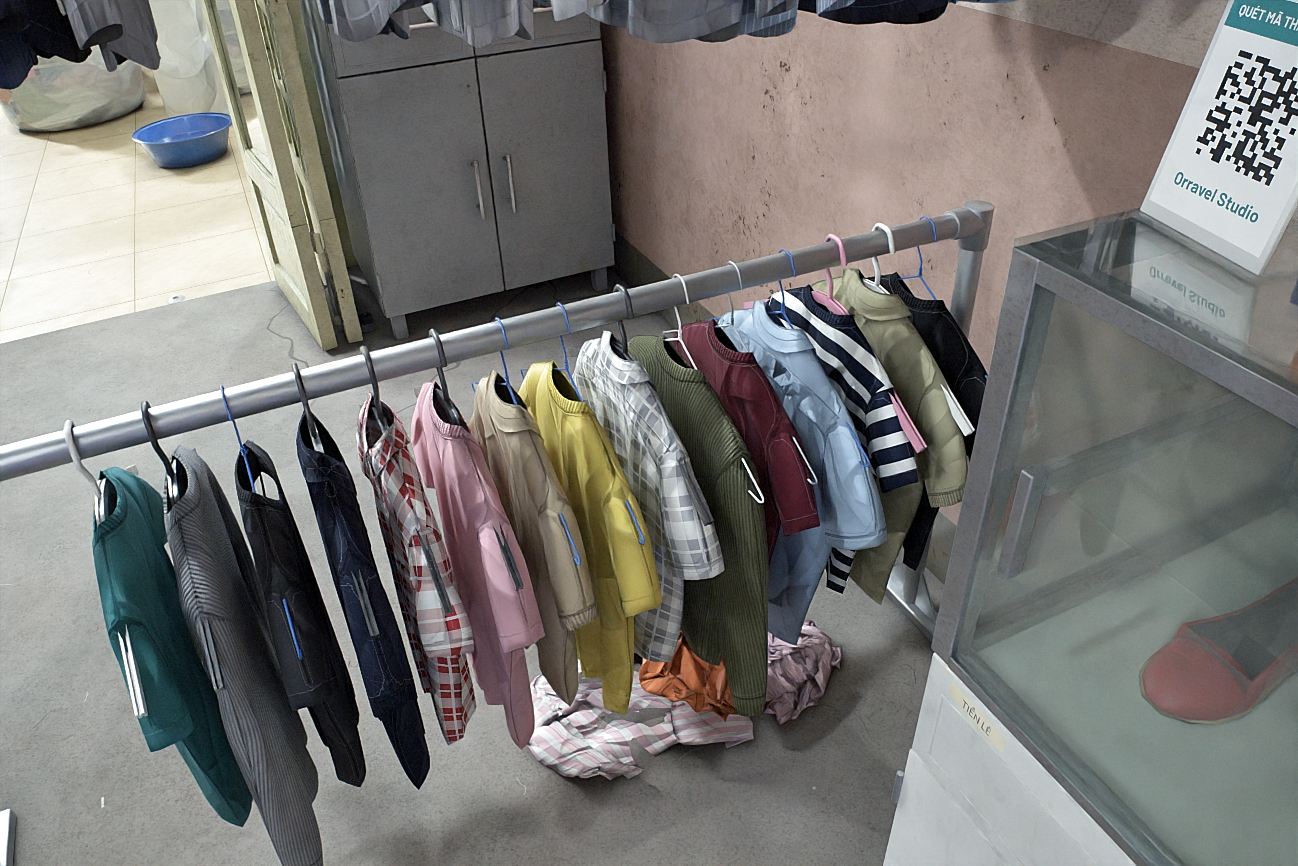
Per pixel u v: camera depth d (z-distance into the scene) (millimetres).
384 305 2400
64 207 3466
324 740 1170
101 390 2340
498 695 1262
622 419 1122
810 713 1459
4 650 1615
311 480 947
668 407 1150
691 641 1323
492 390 1058
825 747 1406
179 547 876
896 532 1296
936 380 1137
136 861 1279
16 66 630
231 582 1002
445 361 966
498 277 2498
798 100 1675
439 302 2462
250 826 1323
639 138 2357
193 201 3441
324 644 921
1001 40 1208
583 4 610
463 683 1175
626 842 1290
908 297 1237
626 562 1001
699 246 2216
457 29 827
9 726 1476
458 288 2464
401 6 579
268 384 912
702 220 2163
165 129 3924
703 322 1206
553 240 2512
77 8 490
